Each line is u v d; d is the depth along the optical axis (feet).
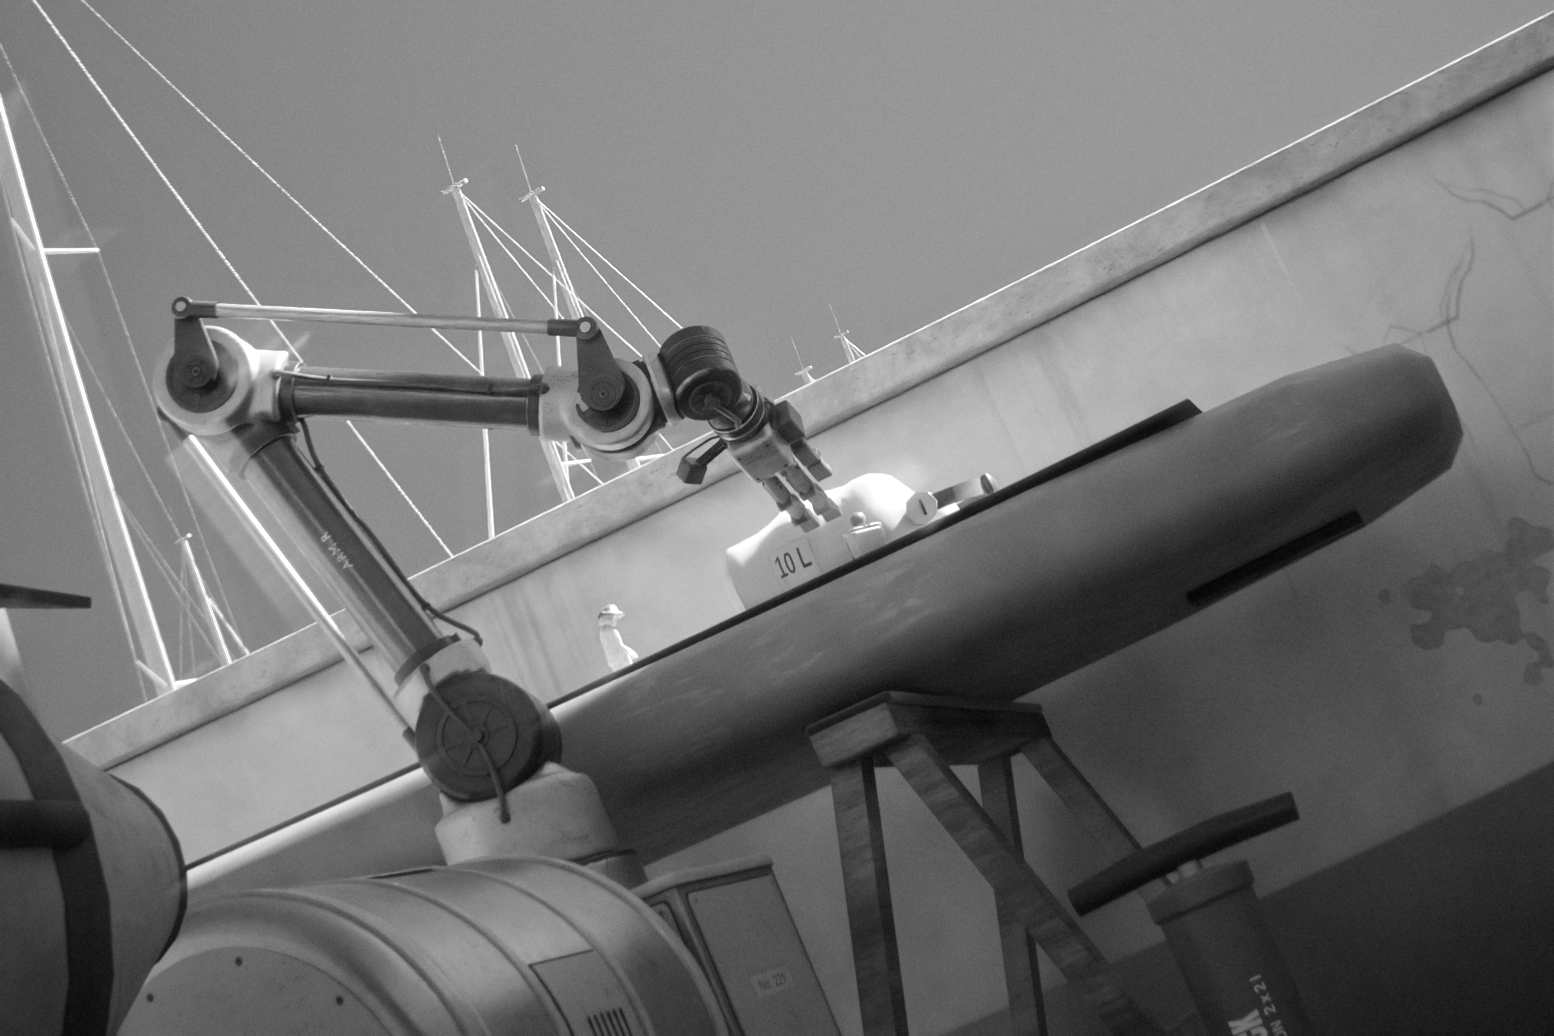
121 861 4.740
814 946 10.771
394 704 8.166
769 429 8.643
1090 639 9.211
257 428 8.465
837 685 8.331
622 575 11.434
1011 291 11.041
